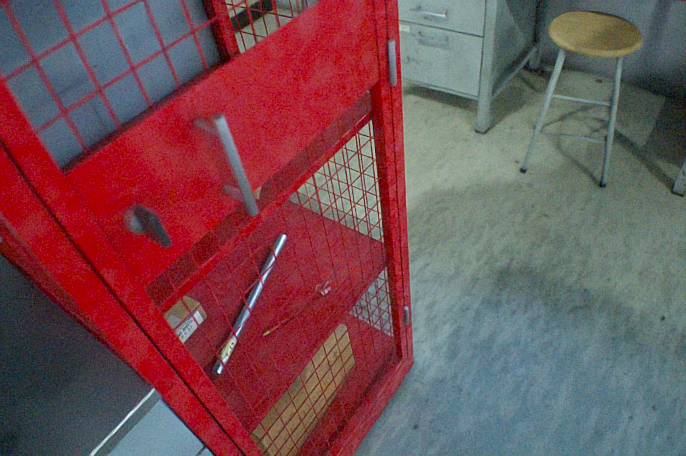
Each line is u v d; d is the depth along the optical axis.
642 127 2.129
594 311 1.570
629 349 1.467
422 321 1.624
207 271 0.644
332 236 1.183
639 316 1.535
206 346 1.022
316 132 0.669
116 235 0.476
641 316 1.534
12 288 0.719
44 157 0.389
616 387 1.397
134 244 0.497
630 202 1.852
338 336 1.245
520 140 2.168
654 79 2.247
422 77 2.226
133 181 0.468
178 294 0.587
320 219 1.226
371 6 0.662
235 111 0.538
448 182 2.050
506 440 1.345
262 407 0.918
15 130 0.362
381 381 1.349
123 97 0.867
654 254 1.682
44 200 0.404
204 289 1.124
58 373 0.611
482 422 1.386
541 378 1.448
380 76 0.742
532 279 1.681
